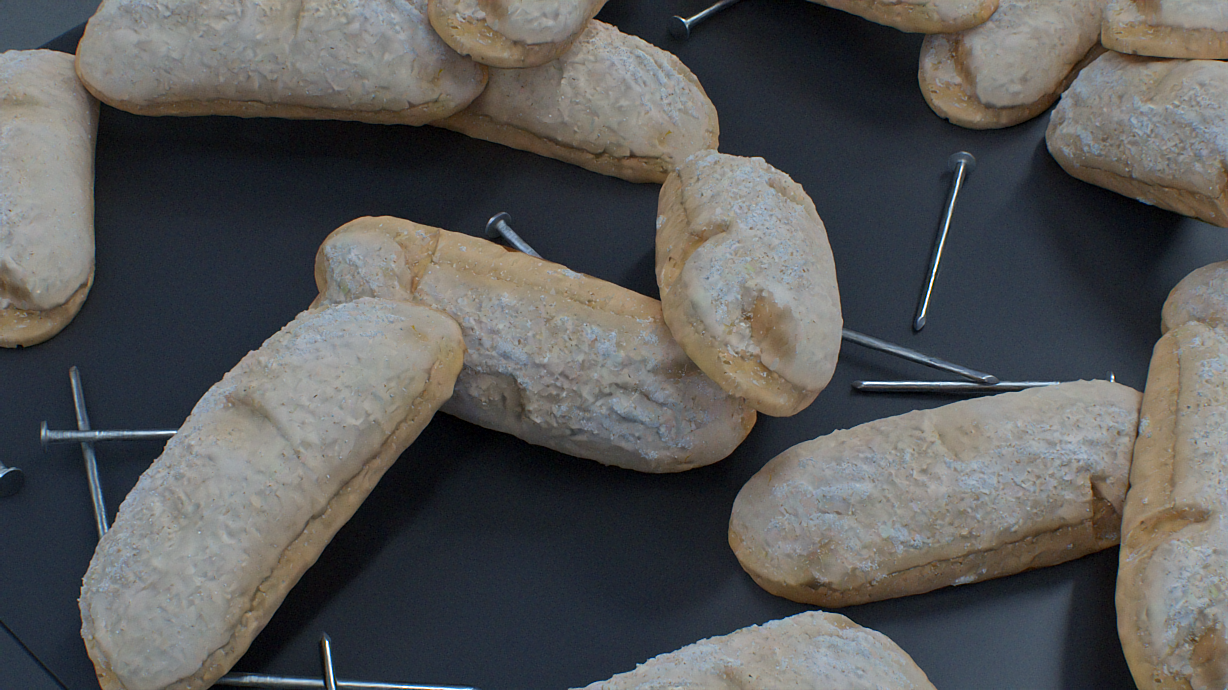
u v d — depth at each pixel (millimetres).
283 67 542
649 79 564
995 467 465
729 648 424
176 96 550
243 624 436
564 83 559
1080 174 564
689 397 473
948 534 463
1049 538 471
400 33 544
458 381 479
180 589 429
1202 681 434
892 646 444
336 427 443
